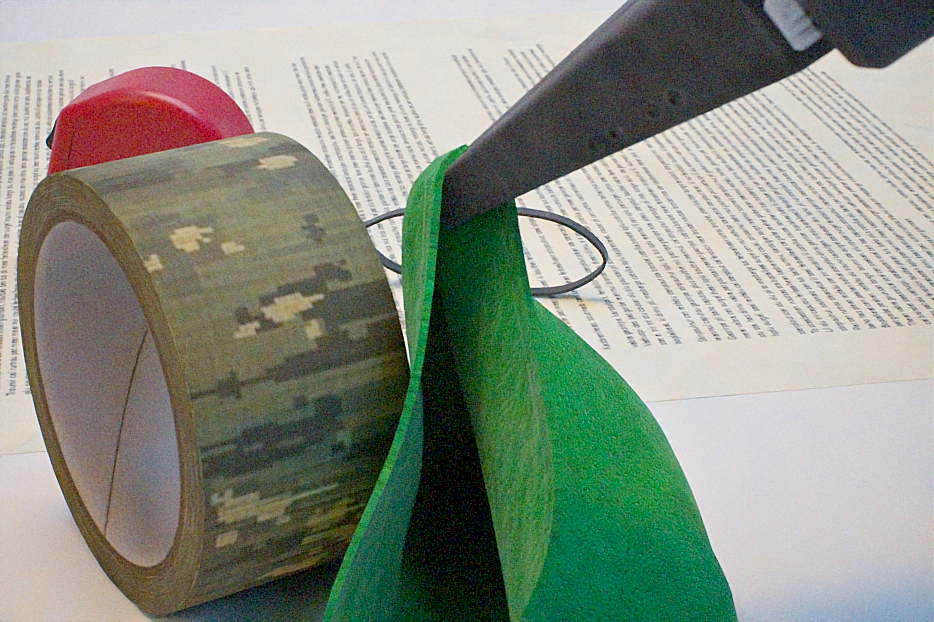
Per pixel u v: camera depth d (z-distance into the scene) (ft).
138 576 1.534
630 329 2.031
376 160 2.500
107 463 1.634
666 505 1.547
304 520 1.452
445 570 1.555
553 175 1.337
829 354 1.975
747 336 2.015
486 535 1.608
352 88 2.772
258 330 1.397
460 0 3.200
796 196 2.380
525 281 1.366
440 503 1.645
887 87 2.774
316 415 1.418
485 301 1.409
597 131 1.292
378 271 1.450
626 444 1.565
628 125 1.274
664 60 1.226
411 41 2.983
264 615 1.546
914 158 2.504
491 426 1.391
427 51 2.935
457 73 2.835
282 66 2.869
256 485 1.407
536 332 1.344
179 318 1.373
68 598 1.568
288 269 1.421
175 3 3.193
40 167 2.483
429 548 1.576
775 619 1.538
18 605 1.559
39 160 2.507
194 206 1.430
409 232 1.413
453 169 1.384
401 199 2.374
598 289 2.125
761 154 2.518
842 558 1.621
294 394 1.406
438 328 1.553
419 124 2.628
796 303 2.090
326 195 1.469
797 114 2.664
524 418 1.338
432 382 1.592
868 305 2.085
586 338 2.012
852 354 1.975
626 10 1.335
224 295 1.393
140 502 1.618
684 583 1.493
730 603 1.496
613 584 1.482
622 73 1.252
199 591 1.456
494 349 1.391
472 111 2.677
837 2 1.043
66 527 1.670
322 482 1.440
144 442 1.655
